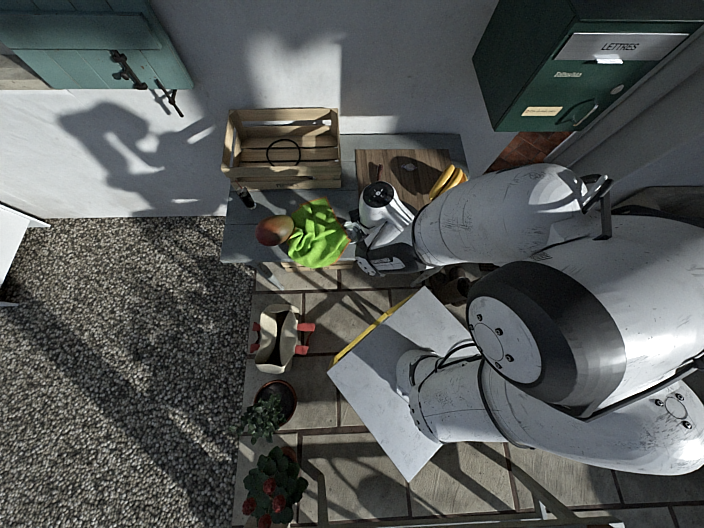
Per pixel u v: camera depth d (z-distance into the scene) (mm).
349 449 1327
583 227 195
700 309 138
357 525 1094
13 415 1342
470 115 1038
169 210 1681
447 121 1063
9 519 1201
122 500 1235
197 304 1560
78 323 1506
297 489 1051
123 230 1715
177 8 682
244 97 932
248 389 1408
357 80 885
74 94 902
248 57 804
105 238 1692
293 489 1019
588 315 138
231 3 676
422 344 786
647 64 552
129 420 1347
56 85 817
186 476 1272
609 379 140
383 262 441
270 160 1011
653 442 167
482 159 1295
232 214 940
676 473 169
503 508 1259
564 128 715
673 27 486
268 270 1200
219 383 1416
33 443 1303
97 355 1450
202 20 709
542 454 1340
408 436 703
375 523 1103
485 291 183
